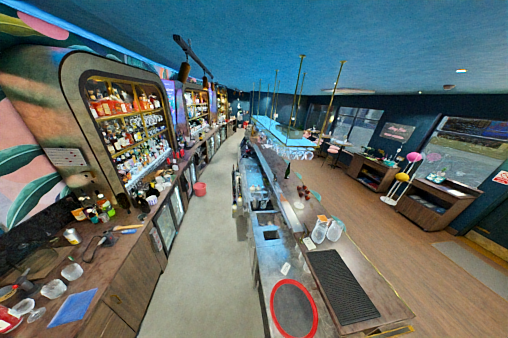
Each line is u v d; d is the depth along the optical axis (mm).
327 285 1026
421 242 2622
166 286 1782
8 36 1063
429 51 863
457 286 1998
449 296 1883
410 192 3157
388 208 3445
